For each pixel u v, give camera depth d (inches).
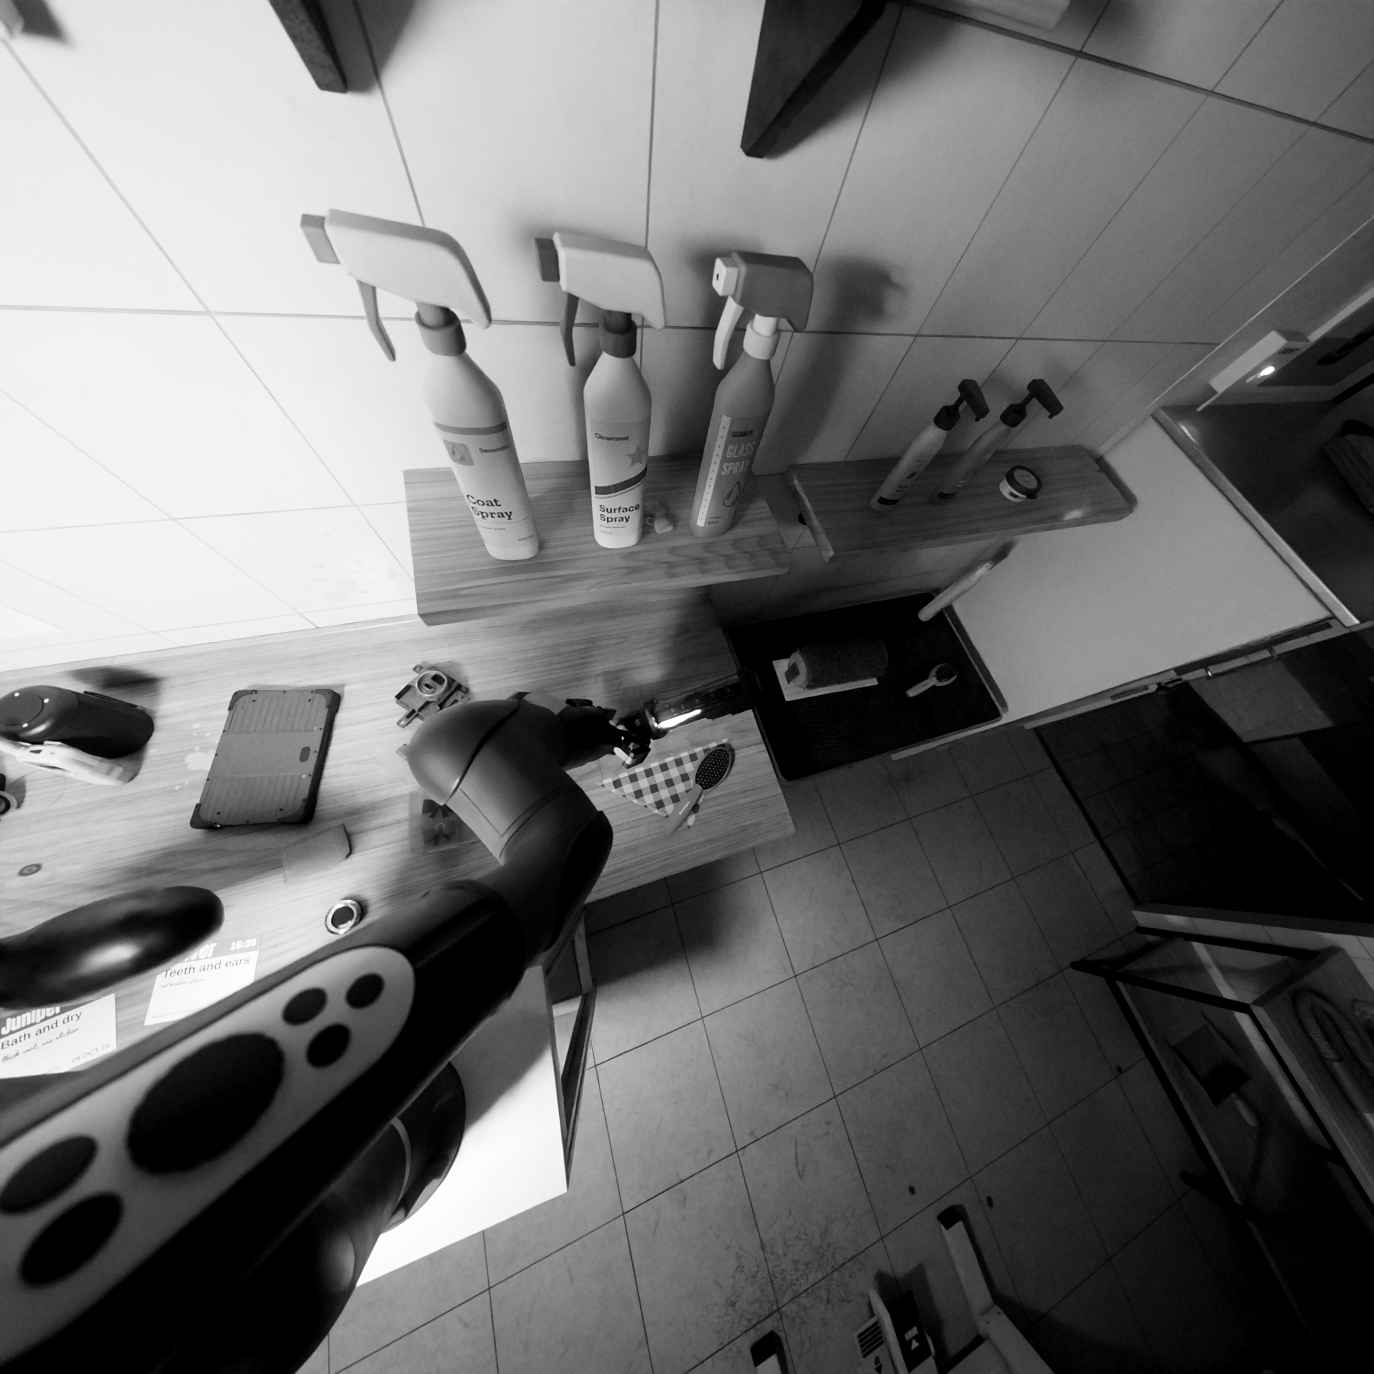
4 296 11.75
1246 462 30.80
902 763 74.63
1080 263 19.87
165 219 11.35
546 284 14.91
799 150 13.66
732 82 12.00
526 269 14.39
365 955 6.63
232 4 9.08
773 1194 49.84
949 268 18.37
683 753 31.10
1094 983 66.18
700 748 31.48
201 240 11.85
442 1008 6.85
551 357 17.07
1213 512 30.46
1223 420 32.72
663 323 12.05
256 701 26.55
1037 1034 61.83
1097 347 24.89
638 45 11.00
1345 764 79.58
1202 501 30.85
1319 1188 55.02
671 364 18.69
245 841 24.40
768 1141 51.59
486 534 17.06
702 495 18.71
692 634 35.12
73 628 22.26
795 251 16.16
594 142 12.27
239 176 11.07
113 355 13.42
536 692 16.88
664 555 20.32
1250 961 59.25
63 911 21.90
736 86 12.08
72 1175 3.98
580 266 10.34
